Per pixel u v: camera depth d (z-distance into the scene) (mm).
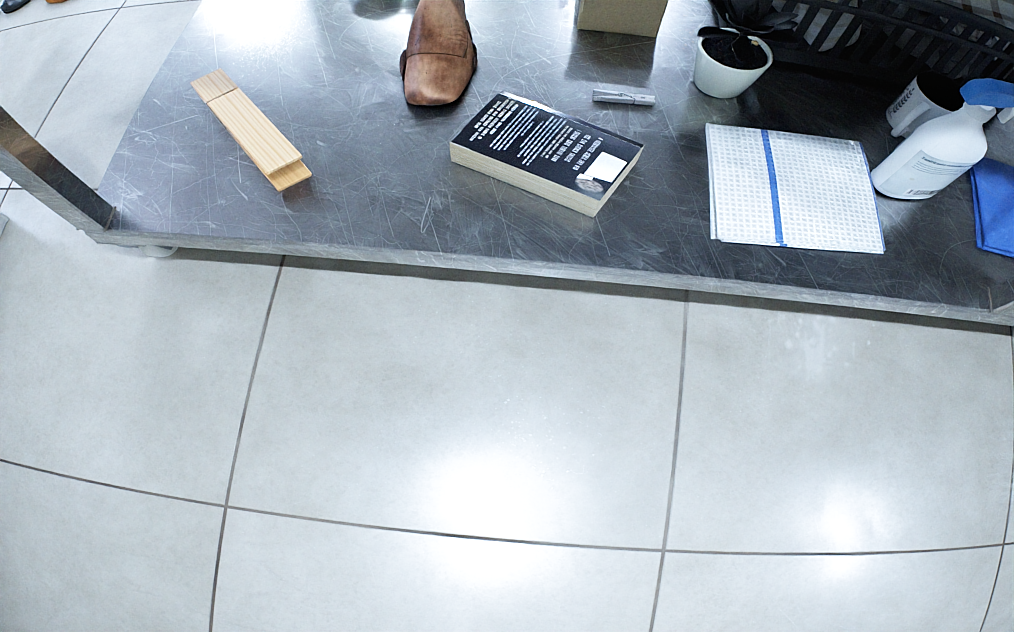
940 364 886
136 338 880
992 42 897
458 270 919
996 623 747
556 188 720
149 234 744
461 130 731
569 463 837
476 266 759
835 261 739
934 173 688
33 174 579
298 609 768
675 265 733
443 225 744
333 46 832
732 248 742
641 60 830
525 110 744
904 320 907
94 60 1053
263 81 812
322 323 892
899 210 765
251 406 853
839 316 907
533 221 748
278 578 781
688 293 915
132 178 763
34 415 839
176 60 827
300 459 832
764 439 849
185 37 843
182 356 873
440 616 771
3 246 925
